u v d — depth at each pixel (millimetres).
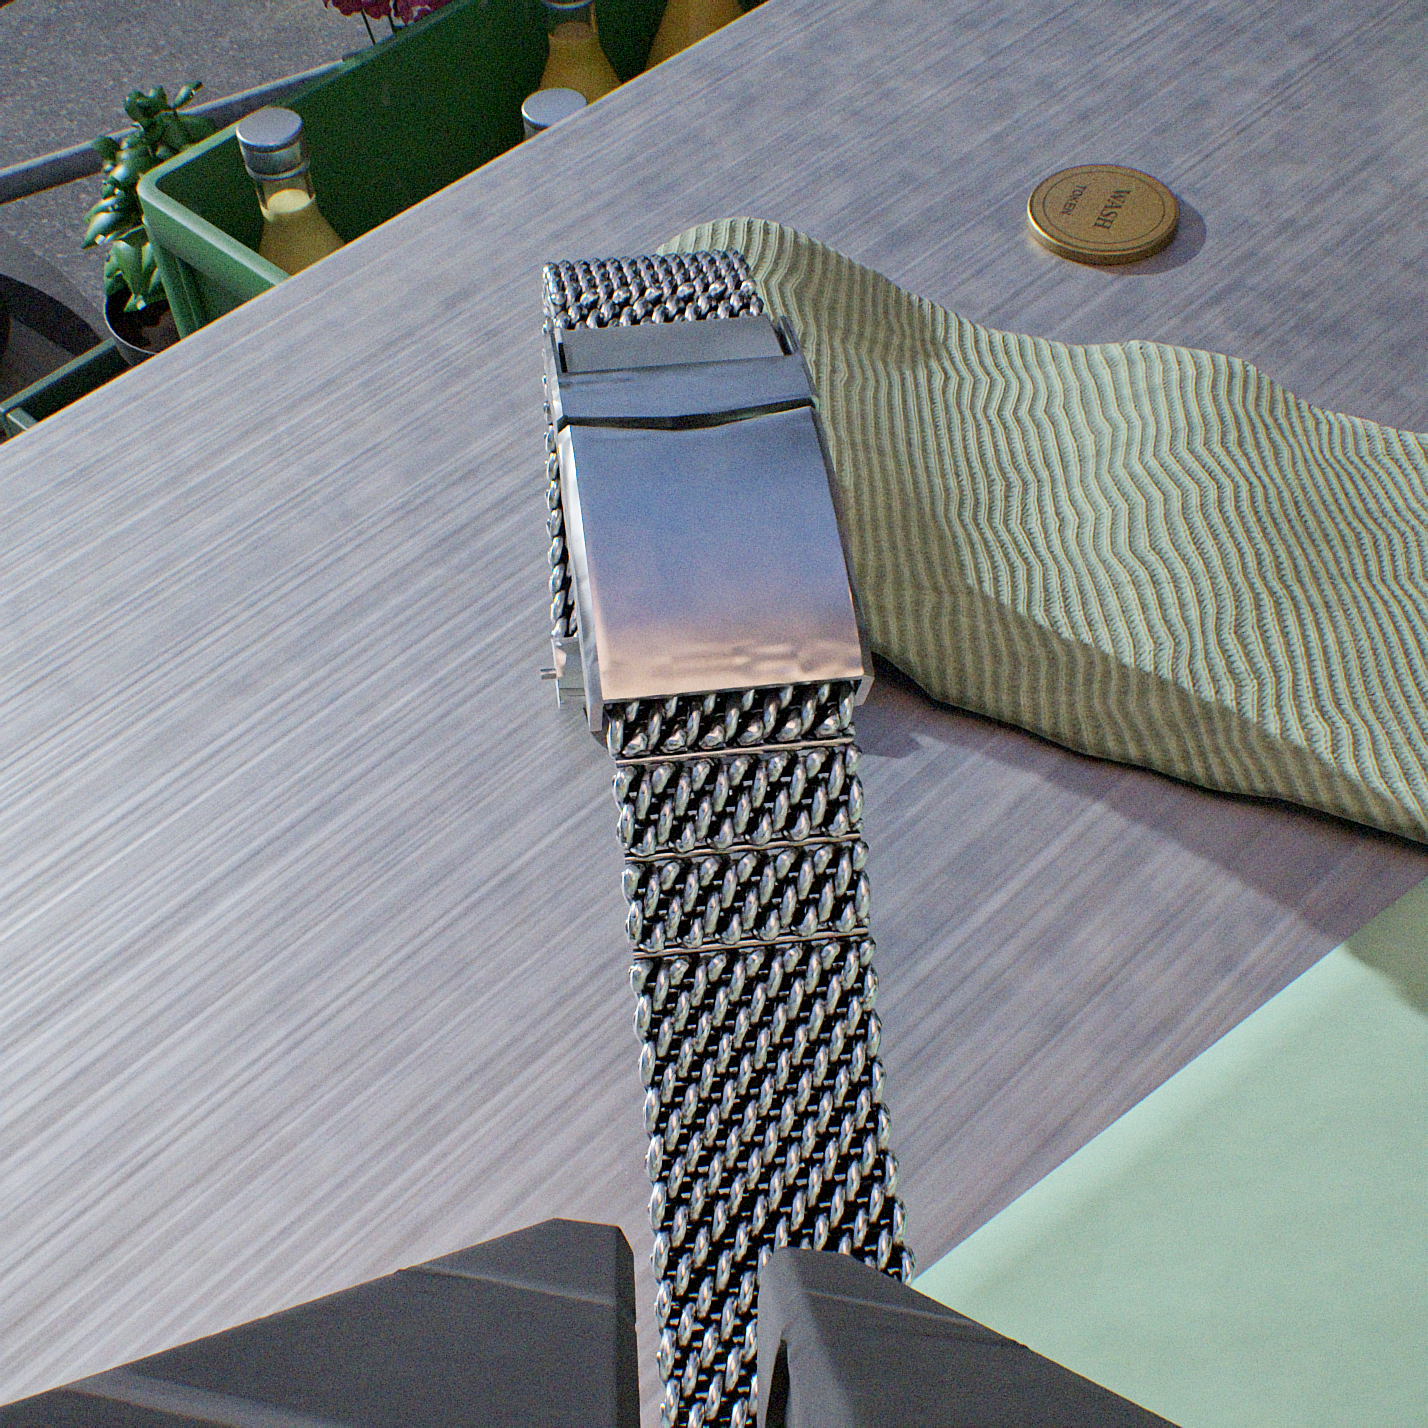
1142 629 227
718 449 174
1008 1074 197
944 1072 198
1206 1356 177
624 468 172
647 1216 189
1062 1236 185
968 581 232
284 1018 206
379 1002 207
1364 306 271
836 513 170
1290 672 222
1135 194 286
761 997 167
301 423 267
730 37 323
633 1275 90
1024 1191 189
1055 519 240
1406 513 239
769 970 167
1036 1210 187
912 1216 188
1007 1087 196
